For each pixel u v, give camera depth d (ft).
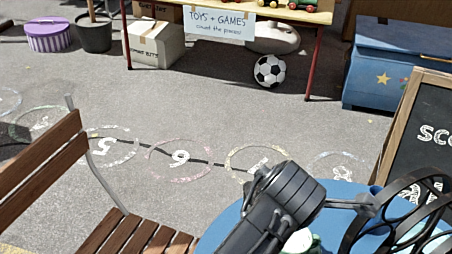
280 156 7.190
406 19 10.182
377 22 8.251
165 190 6.439
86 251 3.753
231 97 8.639
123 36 9.383
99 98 8.411
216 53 10.200
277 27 10.463
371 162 7.158
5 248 5.472
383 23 8.210
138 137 7.459
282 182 1.442
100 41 9.728
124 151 7.139
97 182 6.525
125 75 9.179
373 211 1.606
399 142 5.043
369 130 7.895
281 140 7.548
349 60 8.432
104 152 7.090
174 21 11.328
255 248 1.280
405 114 4.893
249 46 10.330
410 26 8.163
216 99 8.556
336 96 8.819
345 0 13.489
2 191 2.937
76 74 9.126
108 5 12.371
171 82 9.024
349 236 1.930
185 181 6.599
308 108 8.417
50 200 6.190
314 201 1.430
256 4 7.913
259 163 7.014
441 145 4.880
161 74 9.280
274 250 1.315
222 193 6.433
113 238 3.878
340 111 8.372
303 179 1.465
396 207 3.184
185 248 3.818
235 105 8.406
